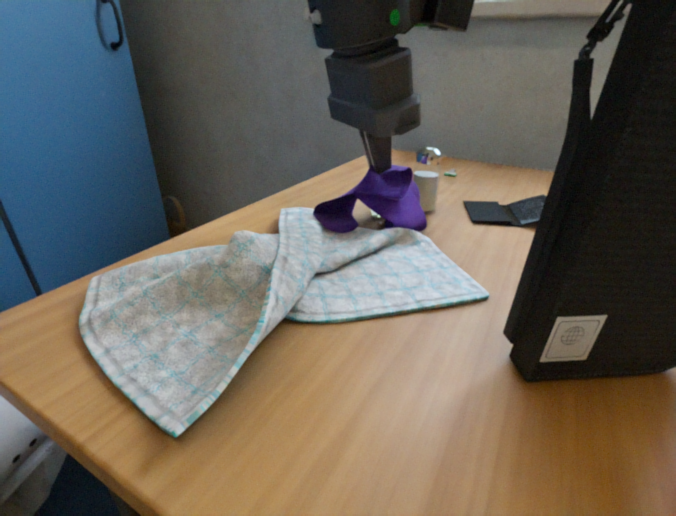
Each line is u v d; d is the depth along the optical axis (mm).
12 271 844
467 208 508
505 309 304
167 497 166
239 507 163
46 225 881
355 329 275
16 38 747
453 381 233
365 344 261
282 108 1124
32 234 860
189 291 272
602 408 218
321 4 293
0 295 835
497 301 314
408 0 307
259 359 244
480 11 753
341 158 1097
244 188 1345
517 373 241
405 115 331
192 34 1174
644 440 200
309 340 263
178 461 181
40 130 822
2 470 348
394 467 182
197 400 198
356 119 362
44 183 855
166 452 185
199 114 1302
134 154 1030
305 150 1147
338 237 410
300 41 1008
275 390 222
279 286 256
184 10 1151
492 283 340
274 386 225
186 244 391
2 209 807
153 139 1480
